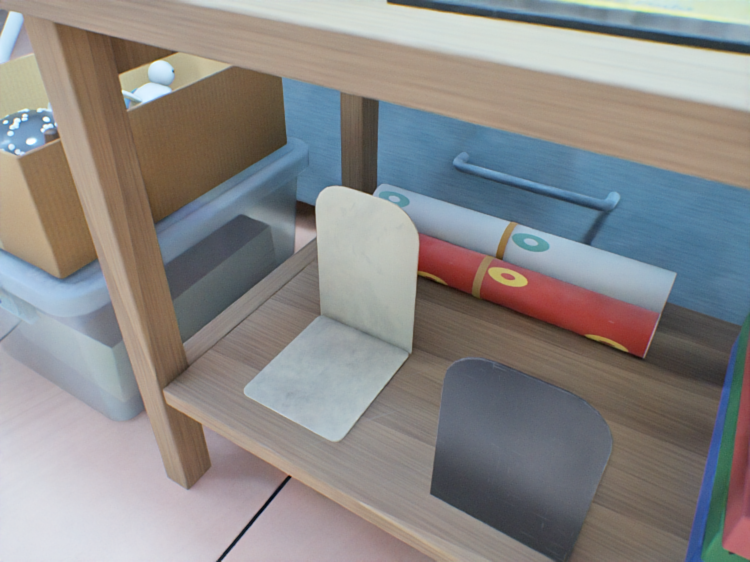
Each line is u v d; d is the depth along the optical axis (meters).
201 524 0.589
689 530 0.426
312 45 0.234
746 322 0.524
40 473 0.633
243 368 0.546
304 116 0.862
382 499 0.444
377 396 0.521
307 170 0.913
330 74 0.236
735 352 0.535
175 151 0.618
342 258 0.544
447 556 0.415
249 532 0.582
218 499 0.610
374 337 0.576
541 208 0.736
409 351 0.560
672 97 0.176
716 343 0.572
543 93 0.196
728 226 0.631
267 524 0.588
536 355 0.560
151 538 0.578
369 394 0.521
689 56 0.199
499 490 0.401
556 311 0.567
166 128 0.598
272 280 0.647
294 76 0.246
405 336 0.552
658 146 0.185
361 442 0.484
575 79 0.188
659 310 0.574
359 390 0.524
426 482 0.455
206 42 0.262
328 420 0.499
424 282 0.644
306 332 0.581
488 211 0.779
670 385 0.531
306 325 0.591
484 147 0.735
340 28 0.224
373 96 0.231
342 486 0.453
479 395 0.365
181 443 0.579
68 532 0.582
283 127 0.755
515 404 0.352
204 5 0.253
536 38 0.214
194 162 0.646
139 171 0.430
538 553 0.412
